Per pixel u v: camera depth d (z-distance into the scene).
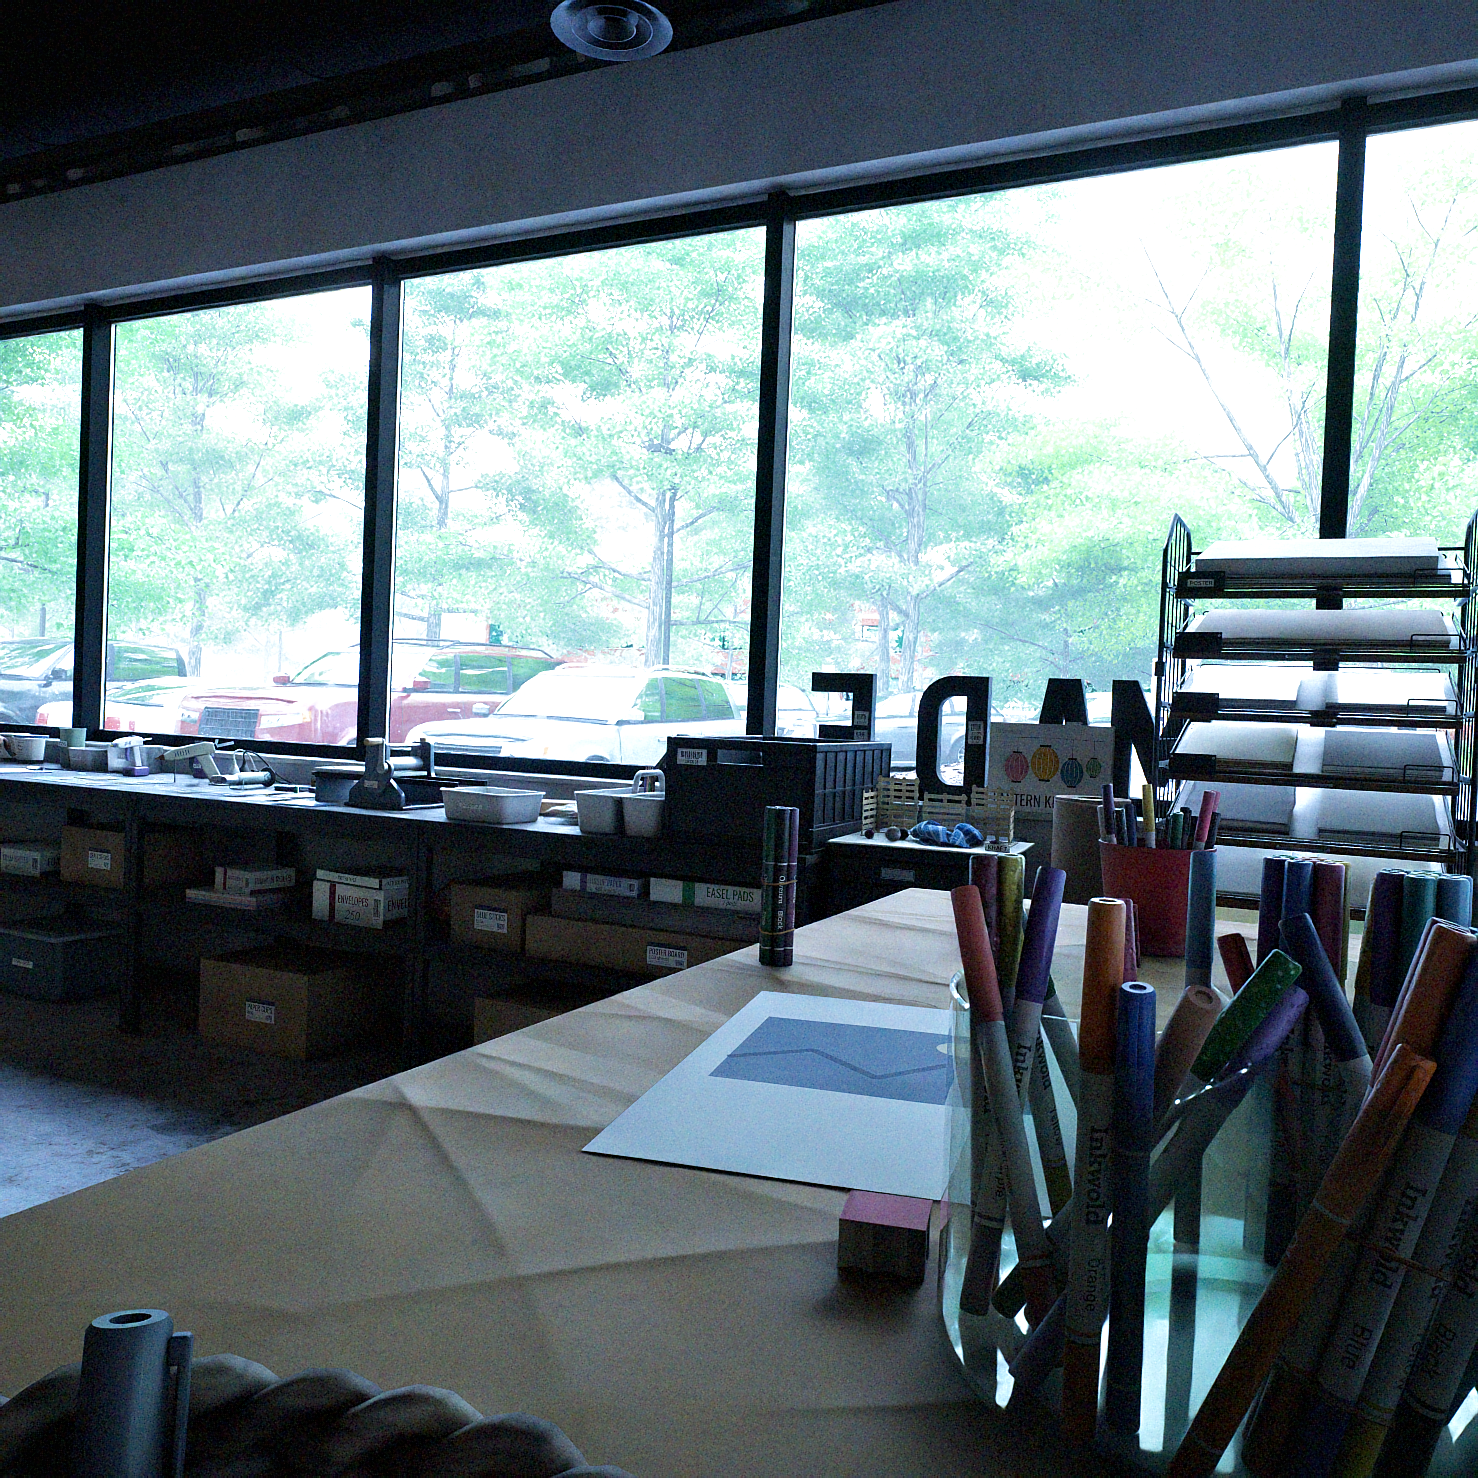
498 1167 0.681
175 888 4.340
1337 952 0.552
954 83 3.550
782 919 1.239
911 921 1.545
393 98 4.496
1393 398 23.667
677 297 28.992
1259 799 2.855
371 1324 0.506
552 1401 0.456
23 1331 0.490
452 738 11.582
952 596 31.712
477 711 12.964
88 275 5.205
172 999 4.524
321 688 12.848
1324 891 0.552
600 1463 0.420
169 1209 0.610
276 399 35.775
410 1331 0.502
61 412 40.438
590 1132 0.742
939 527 33.181
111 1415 0.169
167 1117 3.289
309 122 4.684
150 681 14.882
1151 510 23.214
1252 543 2.980
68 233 5.261
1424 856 2.553
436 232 4.384
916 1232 0.565
